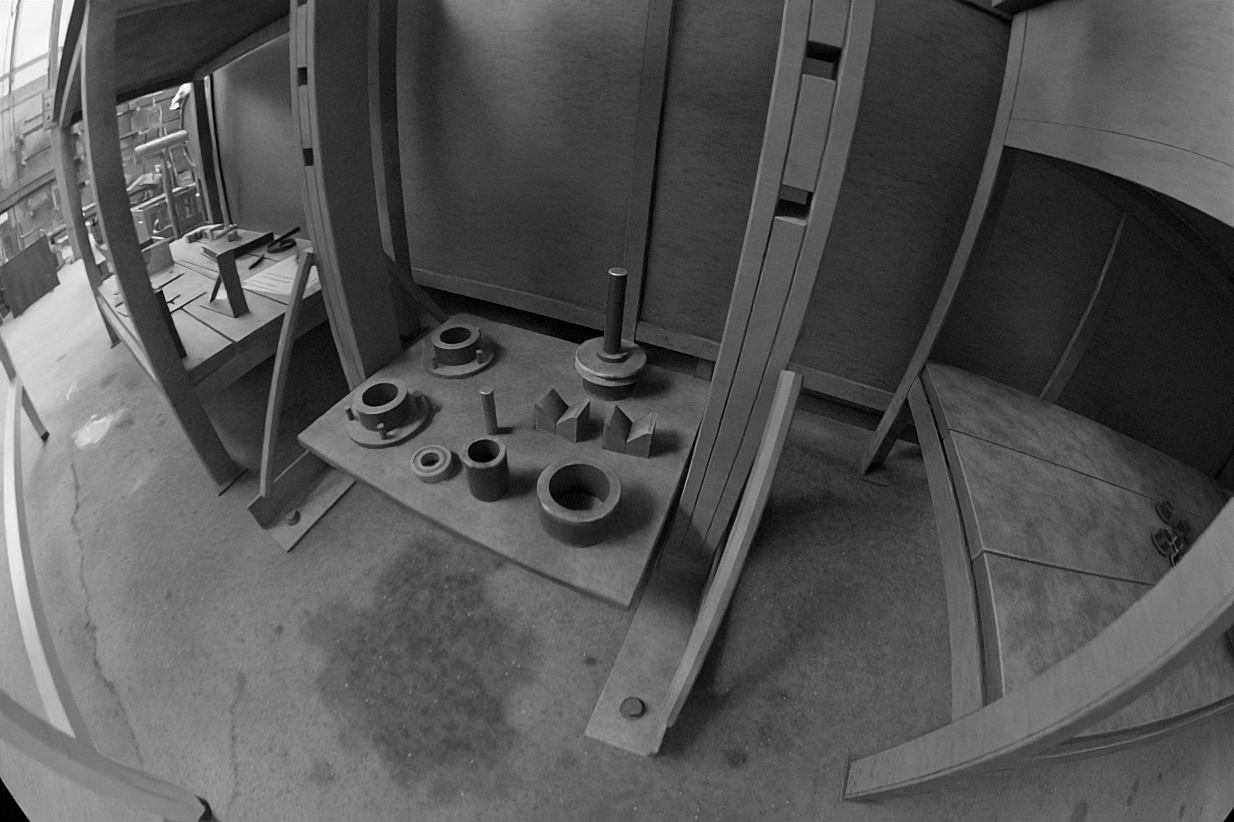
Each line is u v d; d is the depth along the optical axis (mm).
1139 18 93
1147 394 493
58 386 621
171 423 654
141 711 222
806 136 268
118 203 287
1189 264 337
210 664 335
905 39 443
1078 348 537
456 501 466
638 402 641
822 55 269
